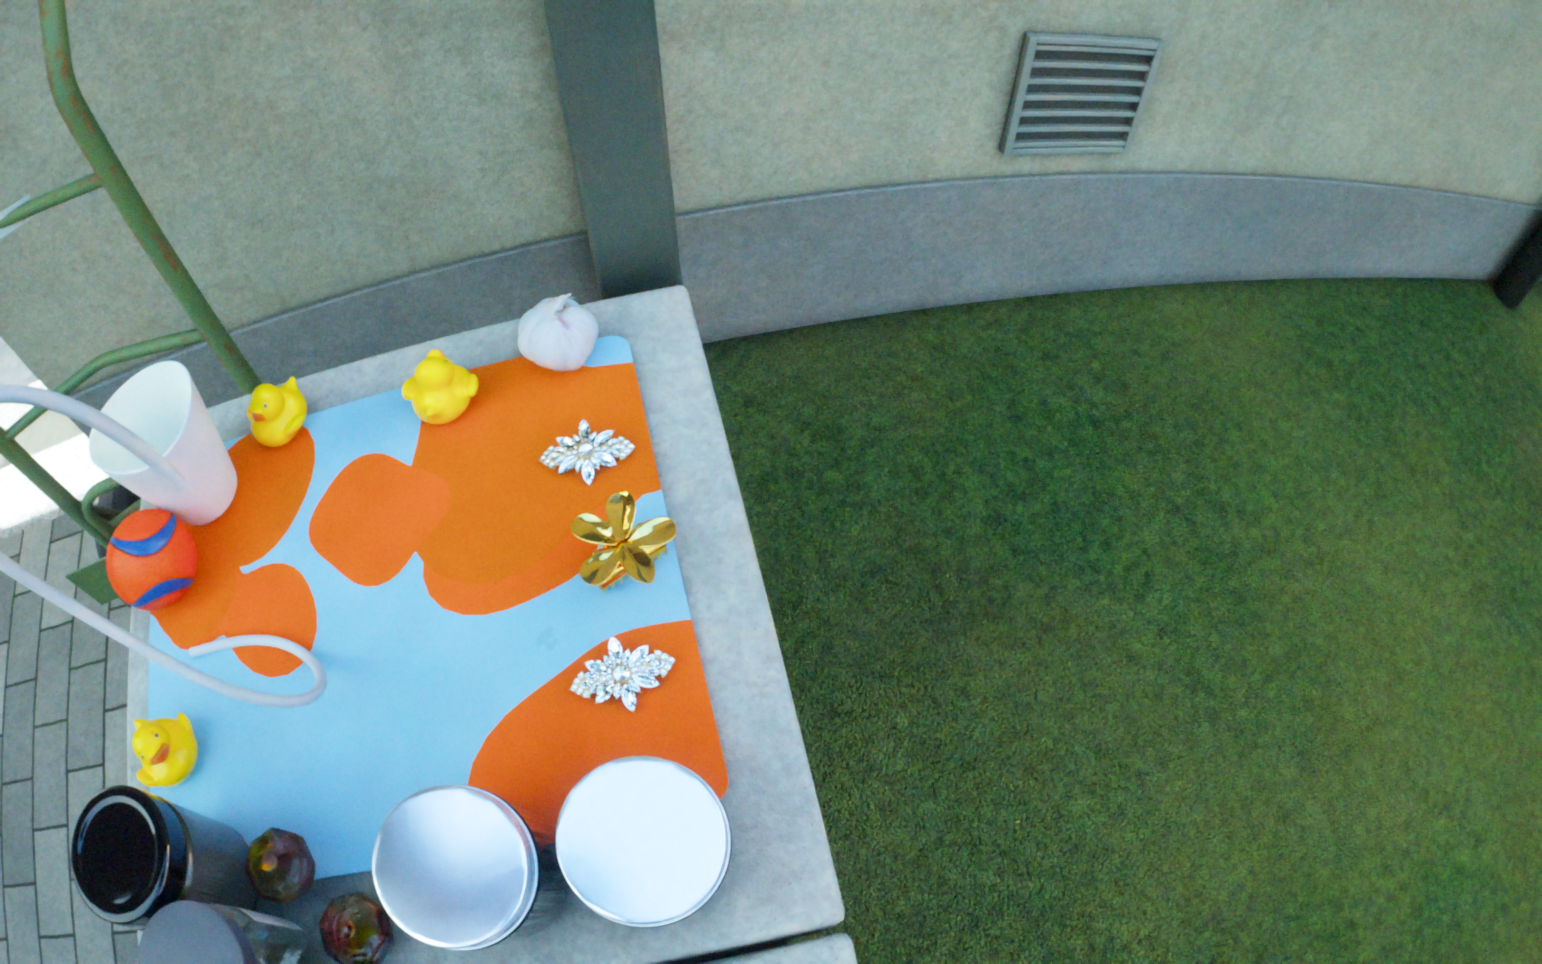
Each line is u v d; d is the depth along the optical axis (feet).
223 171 3.255
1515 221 4.917
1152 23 3.457
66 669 4.565
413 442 1.849
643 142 1.697
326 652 1.673
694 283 4.764
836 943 1.472
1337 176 4.555
